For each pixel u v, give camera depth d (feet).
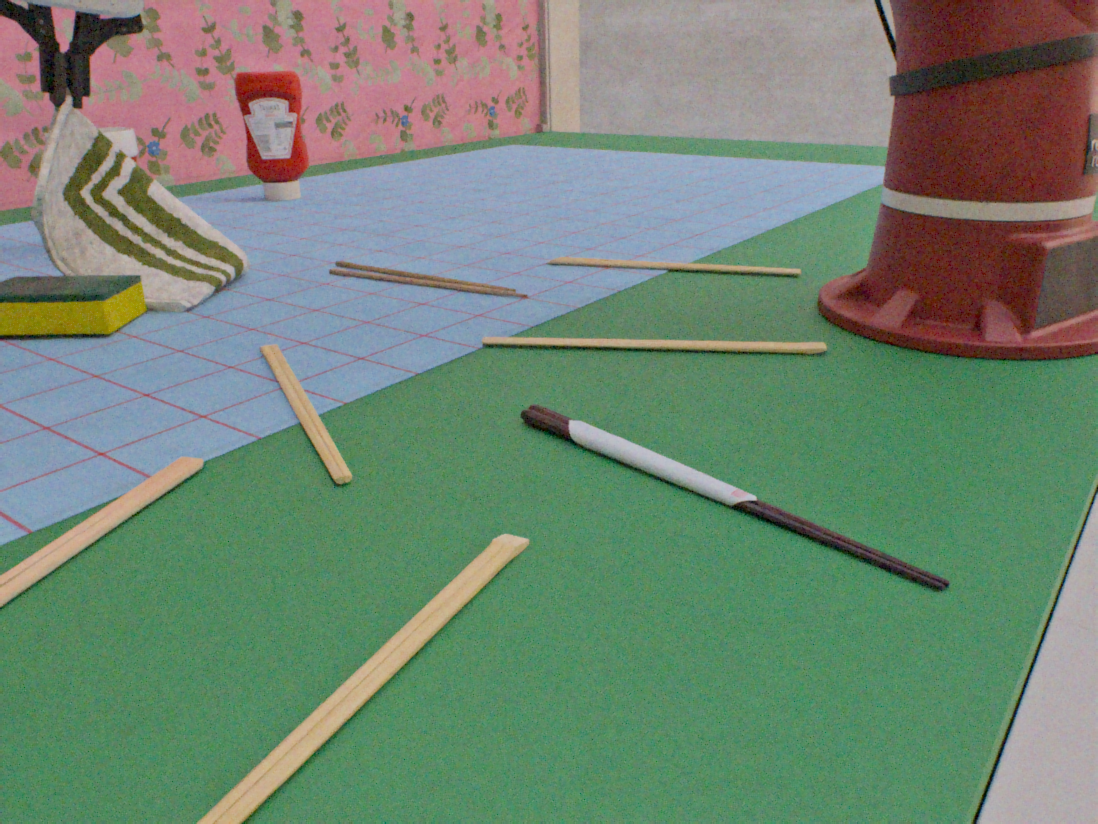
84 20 2.156
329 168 5.012
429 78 5.764
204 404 1.700
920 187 1.927
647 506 1.295
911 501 1.291
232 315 2.266
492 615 1.056
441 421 1.605
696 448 1.475
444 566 1.158
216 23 4.516
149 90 4.315
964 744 0.848
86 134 2.294
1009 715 0.888
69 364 1.937
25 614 1.079
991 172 1.823
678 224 3.251
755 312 2.198
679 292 2.388
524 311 2.241
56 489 1.382
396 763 0.842
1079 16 1.749
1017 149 1.796
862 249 2.818
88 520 1.256
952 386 1.708
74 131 2.248
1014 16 1.755
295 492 1.361
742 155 5.145
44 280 2.214
